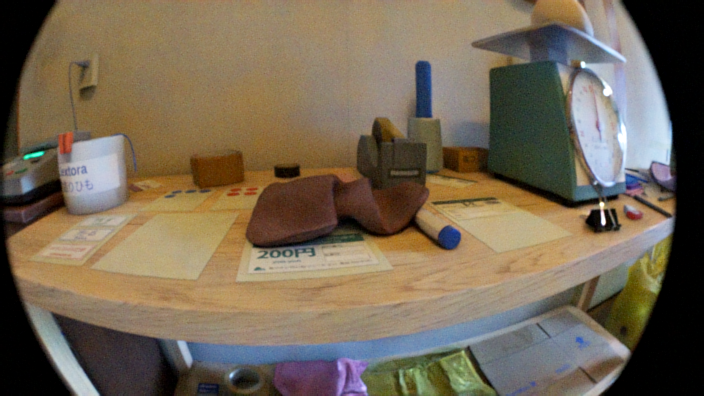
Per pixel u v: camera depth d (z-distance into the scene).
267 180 0.554
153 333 0.174
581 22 0.325
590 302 0.970
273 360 0.792
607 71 0.719
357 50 0.632
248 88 0.623
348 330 0.189
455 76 0.669
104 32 0.528
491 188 0.473
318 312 0.183
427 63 0.570
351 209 0.296
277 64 0.619
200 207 0.391
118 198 0.389
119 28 0.535
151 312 0.170
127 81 0.574
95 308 0.165
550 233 0.271
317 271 0.229
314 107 0.650
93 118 0.578
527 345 0.724
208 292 0.194
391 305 0.188
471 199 0.409
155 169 0.634
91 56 0.515
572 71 0.347
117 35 0.539
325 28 0.612
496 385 0.601
